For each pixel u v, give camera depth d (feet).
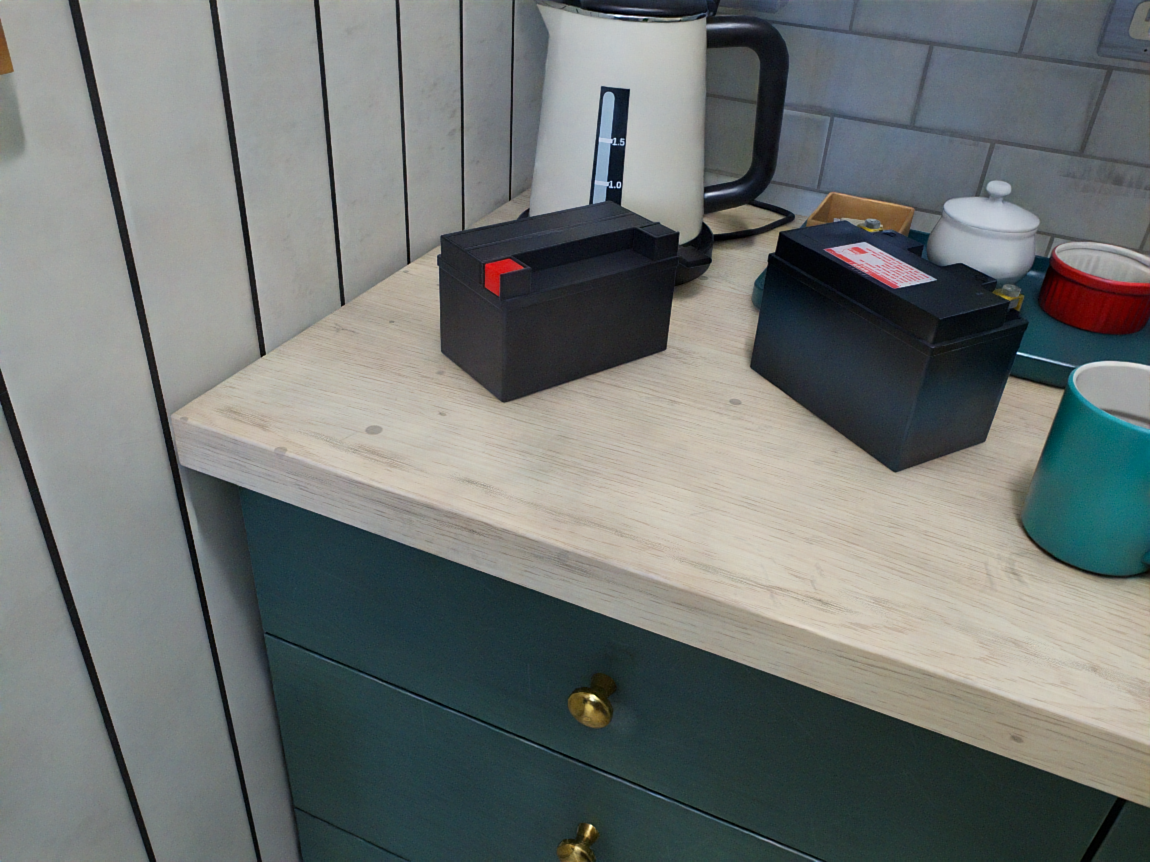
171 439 2.072
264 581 2.315
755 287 2.547
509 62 3.010
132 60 1.715
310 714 2.528
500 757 2.269
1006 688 1.481
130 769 2.235
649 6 2.331
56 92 1.594
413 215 2.730
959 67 2.861
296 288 2.325
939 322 1.783
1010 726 1.495
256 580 2.327
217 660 2.442
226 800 2.647
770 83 2.574
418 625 2.150
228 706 2.542
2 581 1.757
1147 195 2.821
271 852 2.959
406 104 2.549
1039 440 2.102
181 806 2.459
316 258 2.367
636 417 2.086
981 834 1.762
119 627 2.073
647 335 2.280
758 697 1.825
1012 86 2.829
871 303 1.918
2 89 1.506
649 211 2.555
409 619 2.153
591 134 2.472
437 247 2.819
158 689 2.250
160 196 1.858
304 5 2.086
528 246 2.080
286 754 2.686
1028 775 1.651
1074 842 1.681
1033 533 1.780
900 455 1.936
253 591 2.499
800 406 2.166
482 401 2.105
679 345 2.383
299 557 2.209
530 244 2.090
